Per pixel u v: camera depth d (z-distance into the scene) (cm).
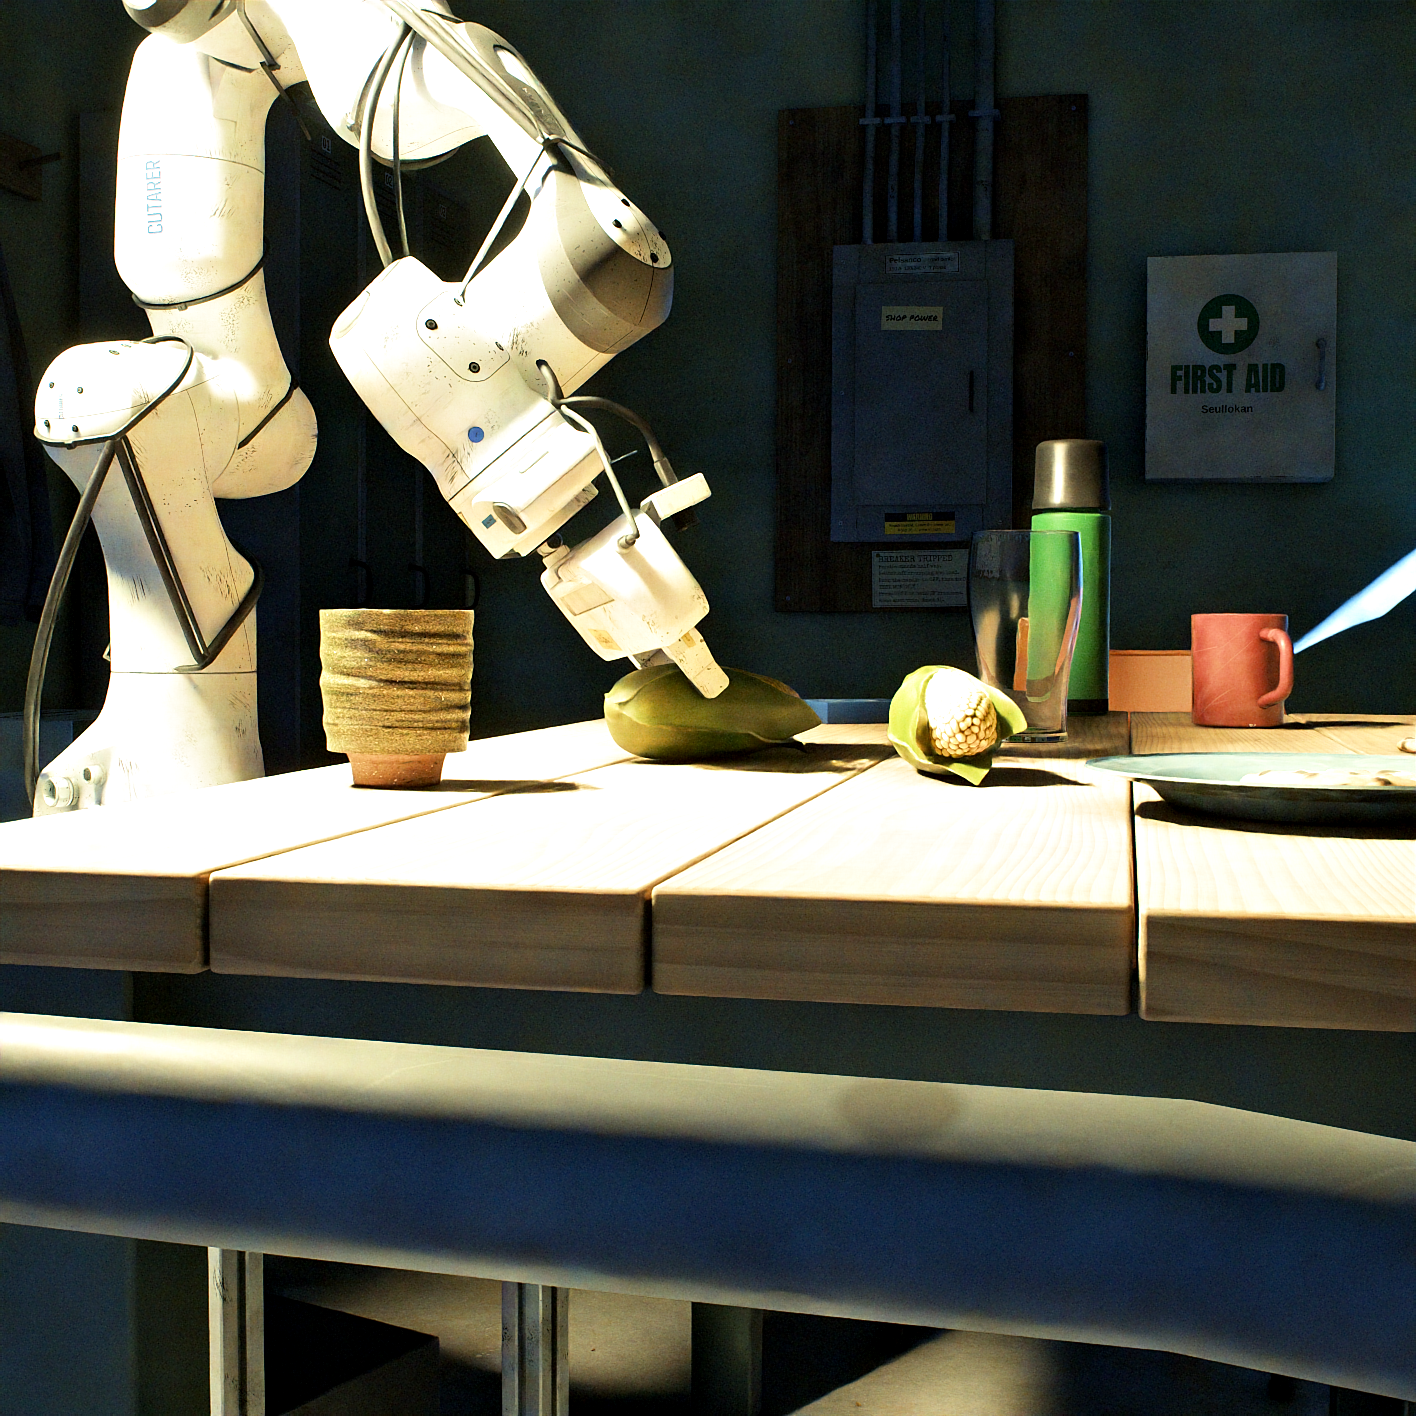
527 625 445.7
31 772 149.8
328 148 365.2
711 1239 16.7
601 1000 70.6
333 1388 143.8
